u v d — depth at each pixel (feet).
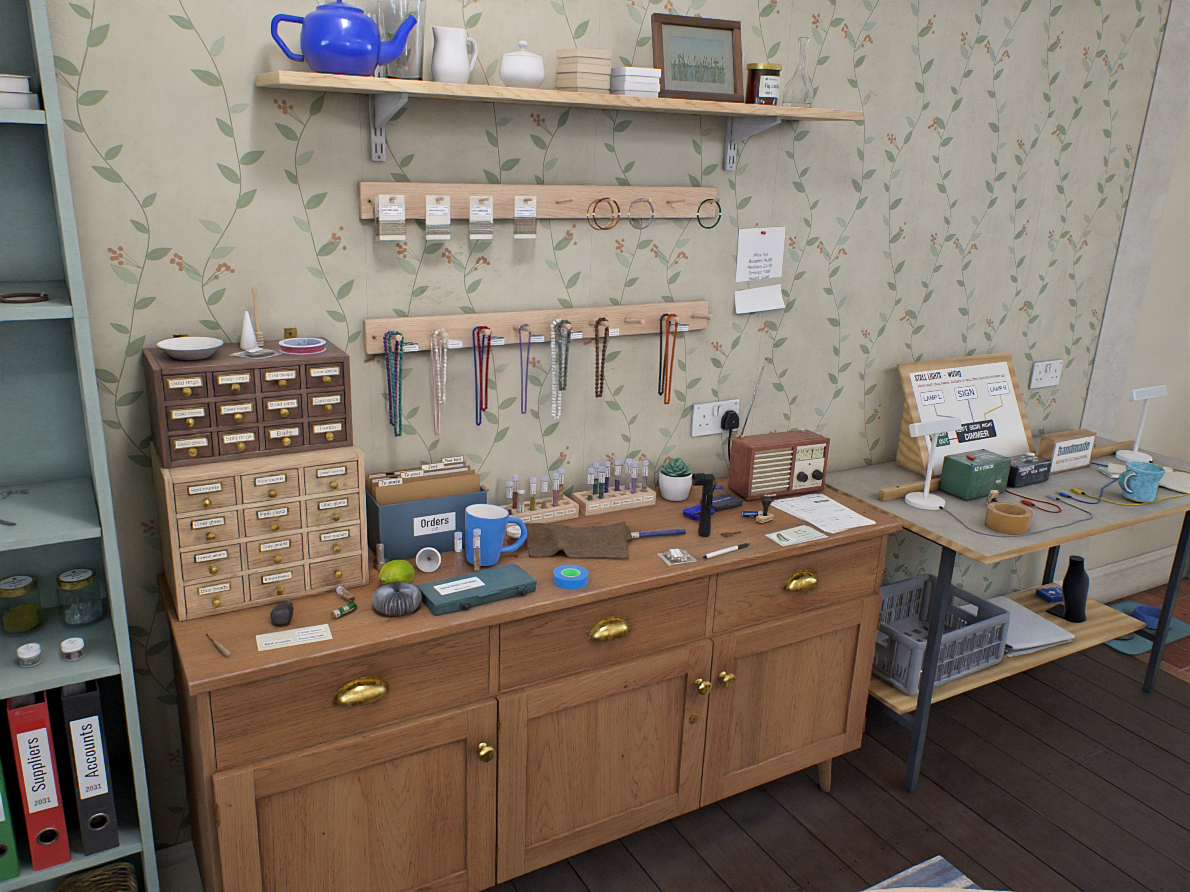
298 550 5.740
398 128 6.046
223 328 5.864
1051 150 9.208
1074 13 8.817
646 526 7.138
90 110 5.200
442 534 6.506
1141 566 12.298
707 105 6.379
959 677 8.862
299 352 5.682
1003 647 9.086
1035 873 7.495
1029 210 9.302
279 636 5.382
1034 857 7.664
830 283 8.276
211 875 5.558
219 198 5.643
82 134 5.213
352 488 5.802
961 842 7.792
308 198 5.894
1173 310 11.061
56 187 4.392
